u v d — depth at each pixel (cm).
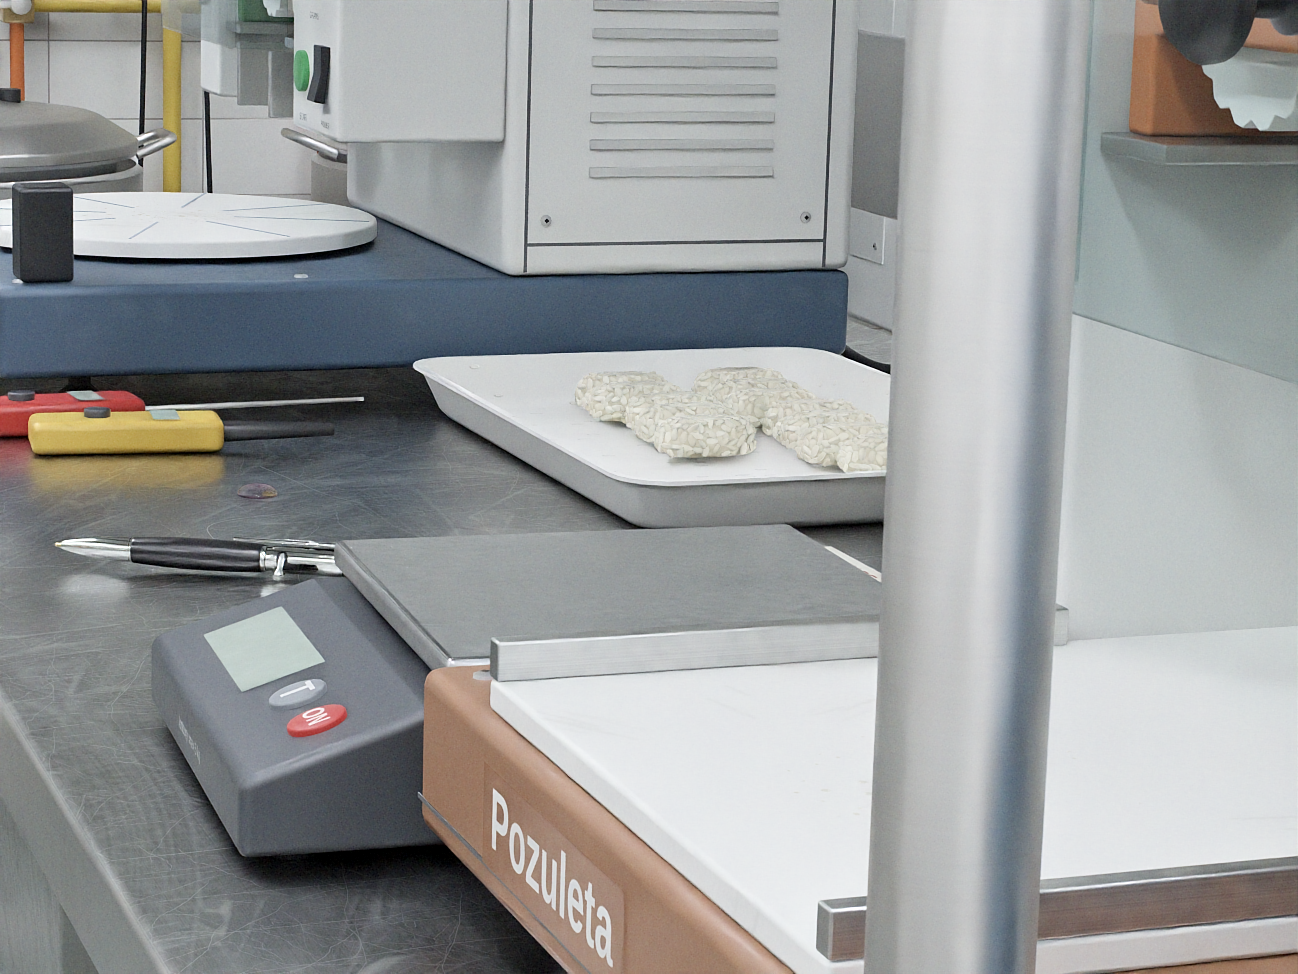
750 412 175.9
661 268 187.6
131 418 166.6
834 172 190.1
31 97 406.9
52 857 109.2
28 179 351.3
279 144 419.2
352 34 178.3
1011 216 51.8
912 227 52.6
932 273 52.3
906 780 54.1
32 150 349.1
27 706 118.4
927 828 54.0
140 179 367.4
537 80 182.6
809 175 189.6
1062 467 53.8
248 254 186.8
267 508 154.2
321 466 164.8
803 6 187.3
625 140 184.9
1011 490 52.8
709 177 187.4
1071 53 51.8
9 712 117.9
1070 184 52.5
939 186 52.0
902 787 54.2
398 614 108.0
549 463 161.0
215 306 178.6
